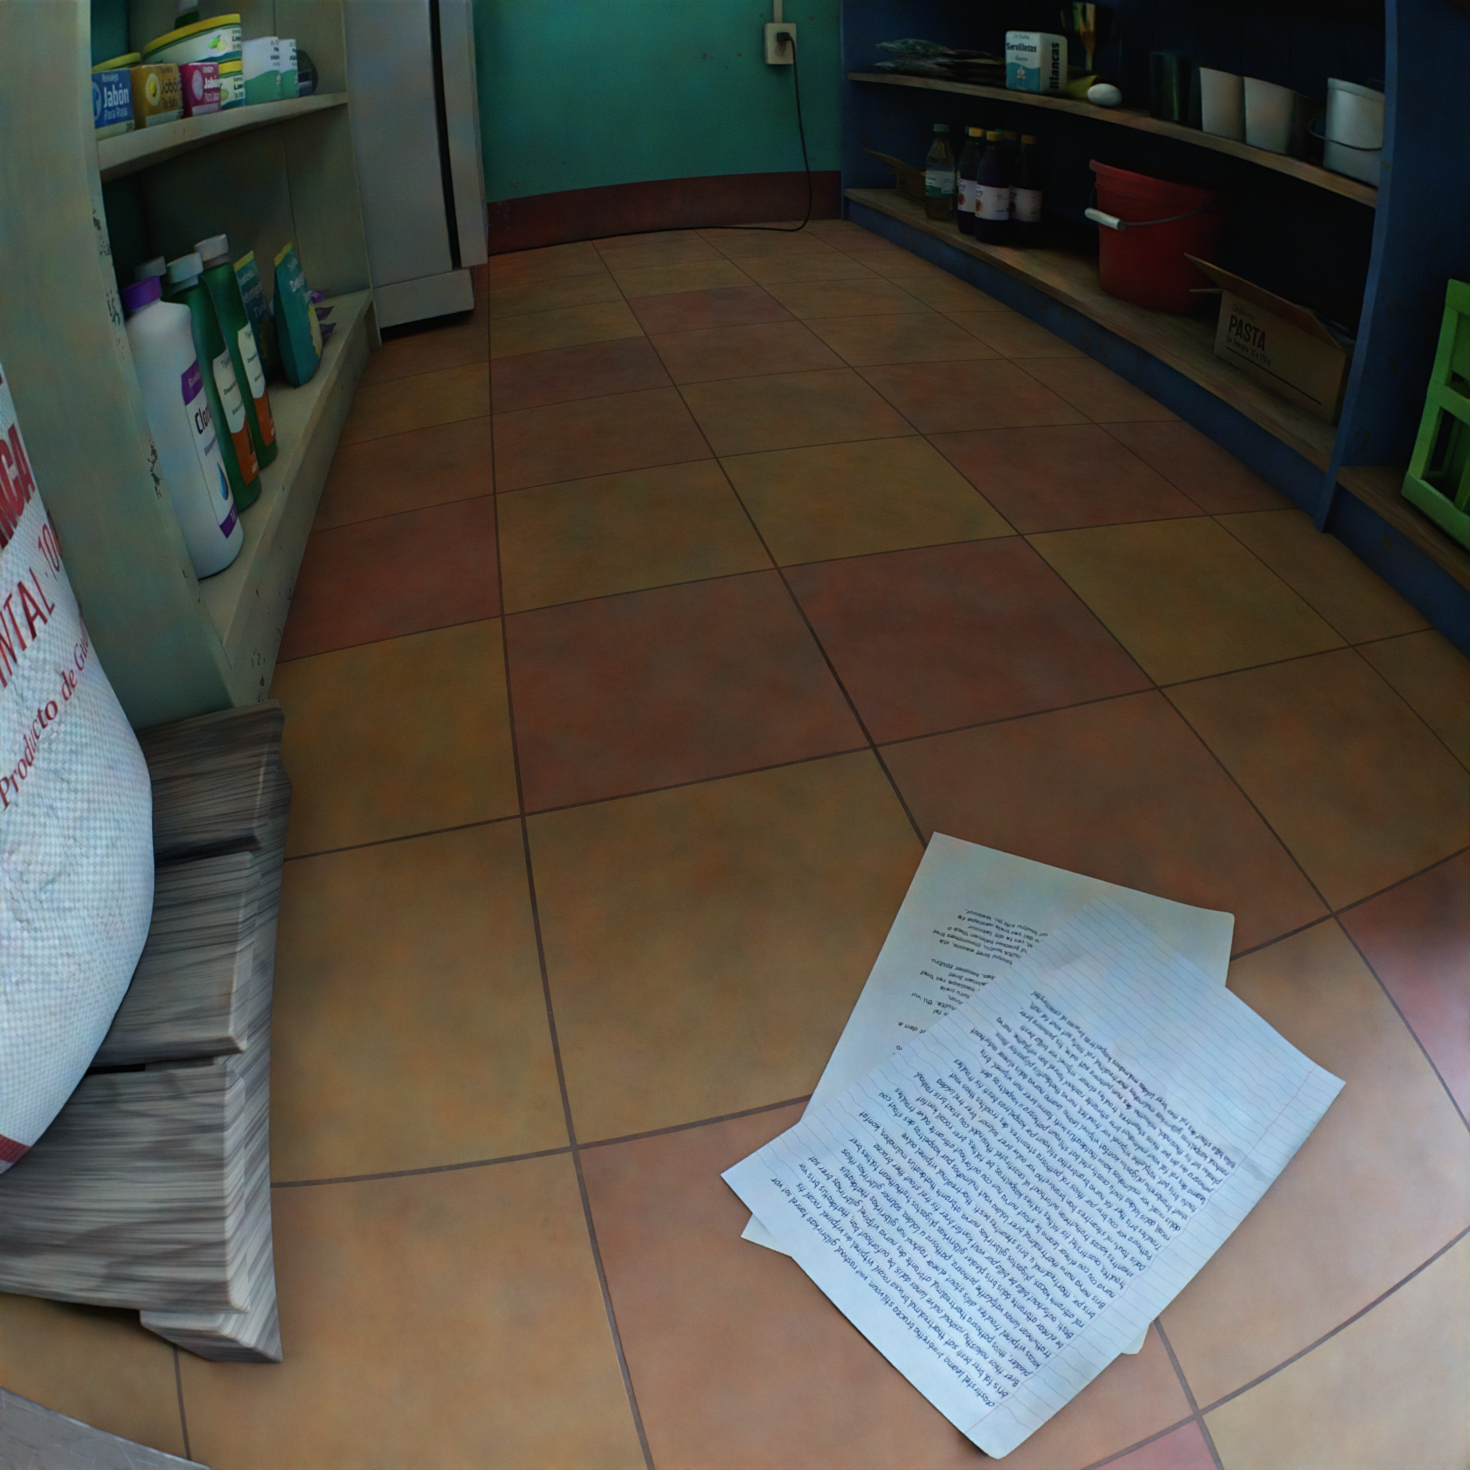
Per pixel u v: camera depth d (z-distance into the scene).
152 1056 0.397
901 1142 0.455
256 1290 0.353
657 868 0.602
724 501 0.966
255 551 0.700
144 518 0.496
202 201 1.183
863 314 1.483
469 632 0.802
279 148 1.176
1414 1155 0.405
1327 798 0.628
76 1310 0.334
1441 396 0.721
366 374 1.375
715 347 1.352
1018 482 1.000
